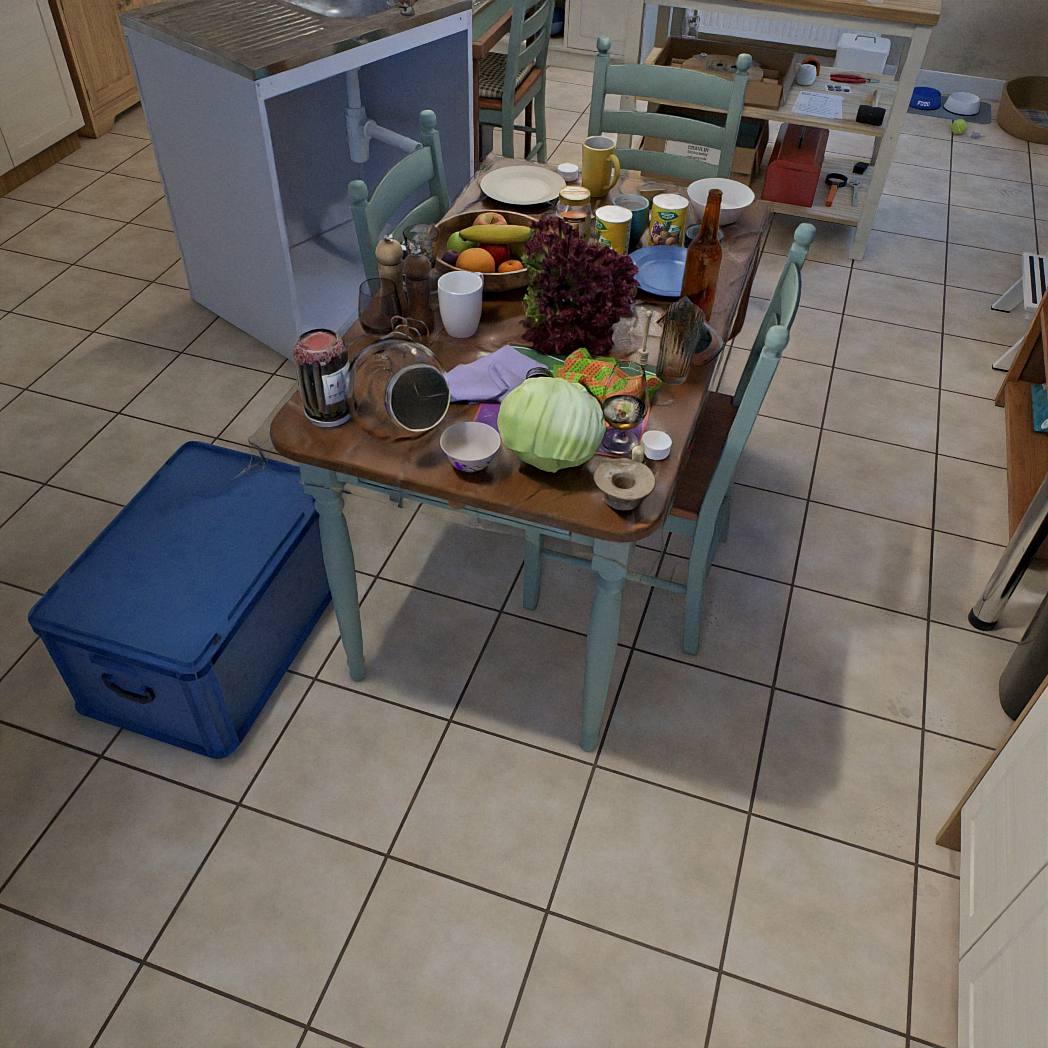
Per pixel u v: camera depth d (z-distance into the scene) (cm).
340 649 224.6
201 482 217.6
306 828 192.8
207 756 202.1
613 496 146.9
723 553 249.4
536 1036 166.2
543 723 211.4
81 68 399.8
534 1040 165.8
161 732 205.6
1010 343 321.3
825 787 201.7
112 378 296.7
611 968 174.6
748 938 179.0
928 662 225.7
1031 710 158.0
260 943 176.4
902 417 291.6
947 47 464.6
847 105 343.0
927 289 344.7
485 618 232.2
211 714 193.6
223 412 286.1
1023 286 306.1
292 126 324.5
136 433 278.4
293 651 222.0
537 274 178.9
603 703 193.1
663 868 188.3
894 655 226.9
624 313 181.3
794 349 316.0
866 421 289.8
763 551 250.2
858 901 184.5
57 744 205.0
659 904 183.2
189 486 216.5
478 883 185.3
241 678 201.3
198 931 177.7
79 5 390.8
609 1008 169.7
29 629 226.8
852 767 205.3
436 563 244.6
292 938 177.2
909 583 243.3
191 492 215.2
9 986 170.1
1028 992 132.6
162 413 285.1
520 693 216.9
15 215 368.5
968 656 227.2
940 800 200.2
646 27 467.8
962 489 269.0
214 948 175.6
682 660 224.5
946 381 305.2
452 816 195.2
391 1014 168.2
